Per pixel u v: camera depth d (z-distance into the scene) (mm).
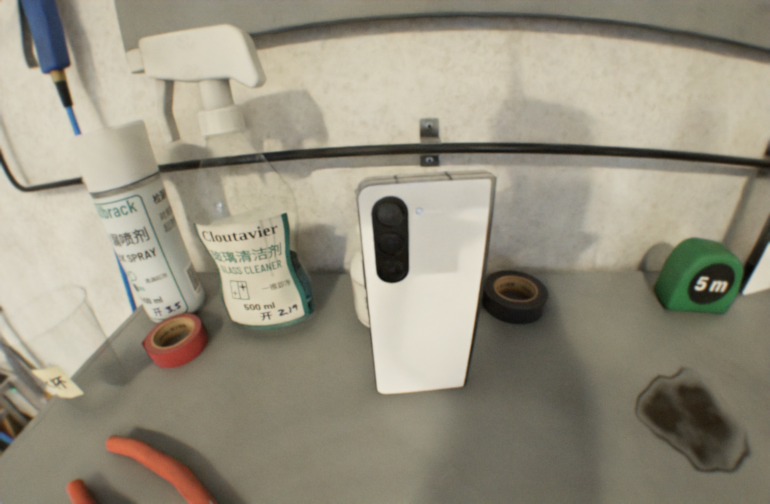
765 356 184
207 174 325
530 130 269
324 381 228
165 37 165
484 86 255
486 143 255
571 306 276
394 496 153
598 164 275
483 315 279
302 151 275
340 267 369
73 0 233
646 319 248
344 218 336
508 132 273
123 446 166
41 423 183
